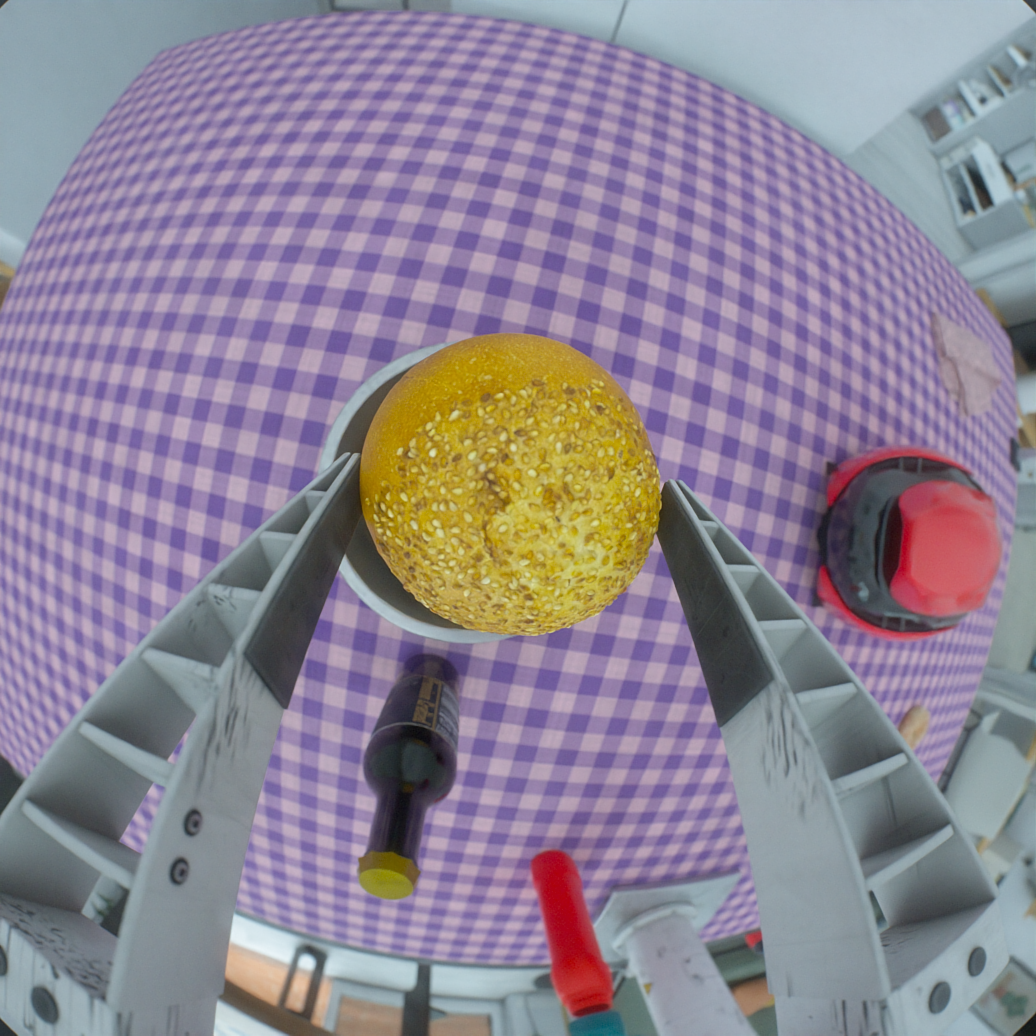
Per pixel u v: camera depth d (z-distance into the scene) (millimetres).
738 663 58
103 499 267
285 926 306
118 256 251
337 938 311
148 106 228
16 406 240
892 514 243
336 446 198
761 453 332
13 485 245
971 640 408
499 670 315
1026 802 585
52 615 260
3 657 244
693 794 345
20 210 314
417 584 85
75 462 260
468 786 317
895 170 1173
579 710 324
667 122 309
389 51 269
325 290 285
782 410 334
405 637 306
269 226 275
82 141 370
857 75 215
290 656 58
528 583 79
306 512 78
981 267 613
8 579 246
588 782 330
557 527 75
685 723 337
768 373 330
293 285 282
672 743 337
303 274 282
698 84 311
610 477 74
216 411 280
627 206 309
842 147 356
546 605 82
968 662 412
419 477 73
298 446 290
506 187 296
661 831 344
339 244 284
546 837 329
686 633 332
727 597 65
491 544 76
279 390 286
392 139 281
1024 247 408
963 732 1189
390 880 111
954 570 191
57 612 261
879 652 368
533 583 79
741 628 59
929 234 1207
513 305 303
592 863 337
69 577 263
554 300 306
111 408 264
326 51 259
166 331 268
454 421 72
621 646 325
